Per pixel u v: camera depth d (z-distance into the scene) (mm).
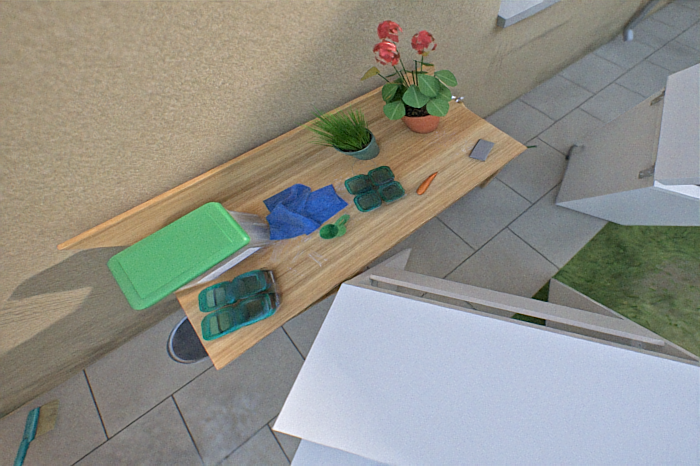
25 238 473
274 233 620
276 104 575
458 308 538
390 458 420
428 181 699
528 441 431
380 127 813
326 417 444
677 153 705
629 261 1349
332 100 678
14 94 315
